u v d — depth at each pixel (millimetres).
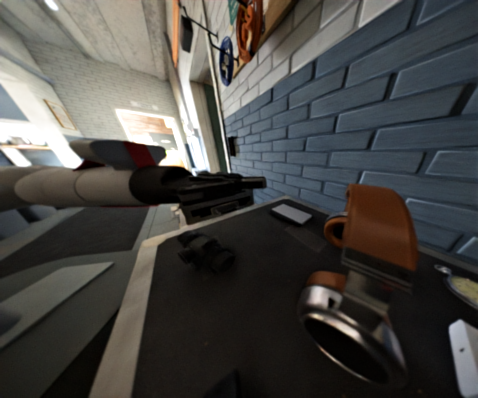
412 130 256
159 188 132
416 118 247
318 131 415
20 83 1600
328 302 90
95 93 2340
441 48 208
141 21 1613
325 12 313
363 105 307
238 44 478
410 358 109
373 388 95
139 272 183
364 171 345
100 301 301
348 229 86
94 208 1275
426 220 276
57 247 748
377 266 70
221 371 101
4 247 748
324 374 100
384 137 291
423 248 238
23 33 1743
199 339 119
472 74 193
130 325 127
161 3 1417
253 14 372
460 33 193
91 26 1685
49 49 1955
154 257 210
